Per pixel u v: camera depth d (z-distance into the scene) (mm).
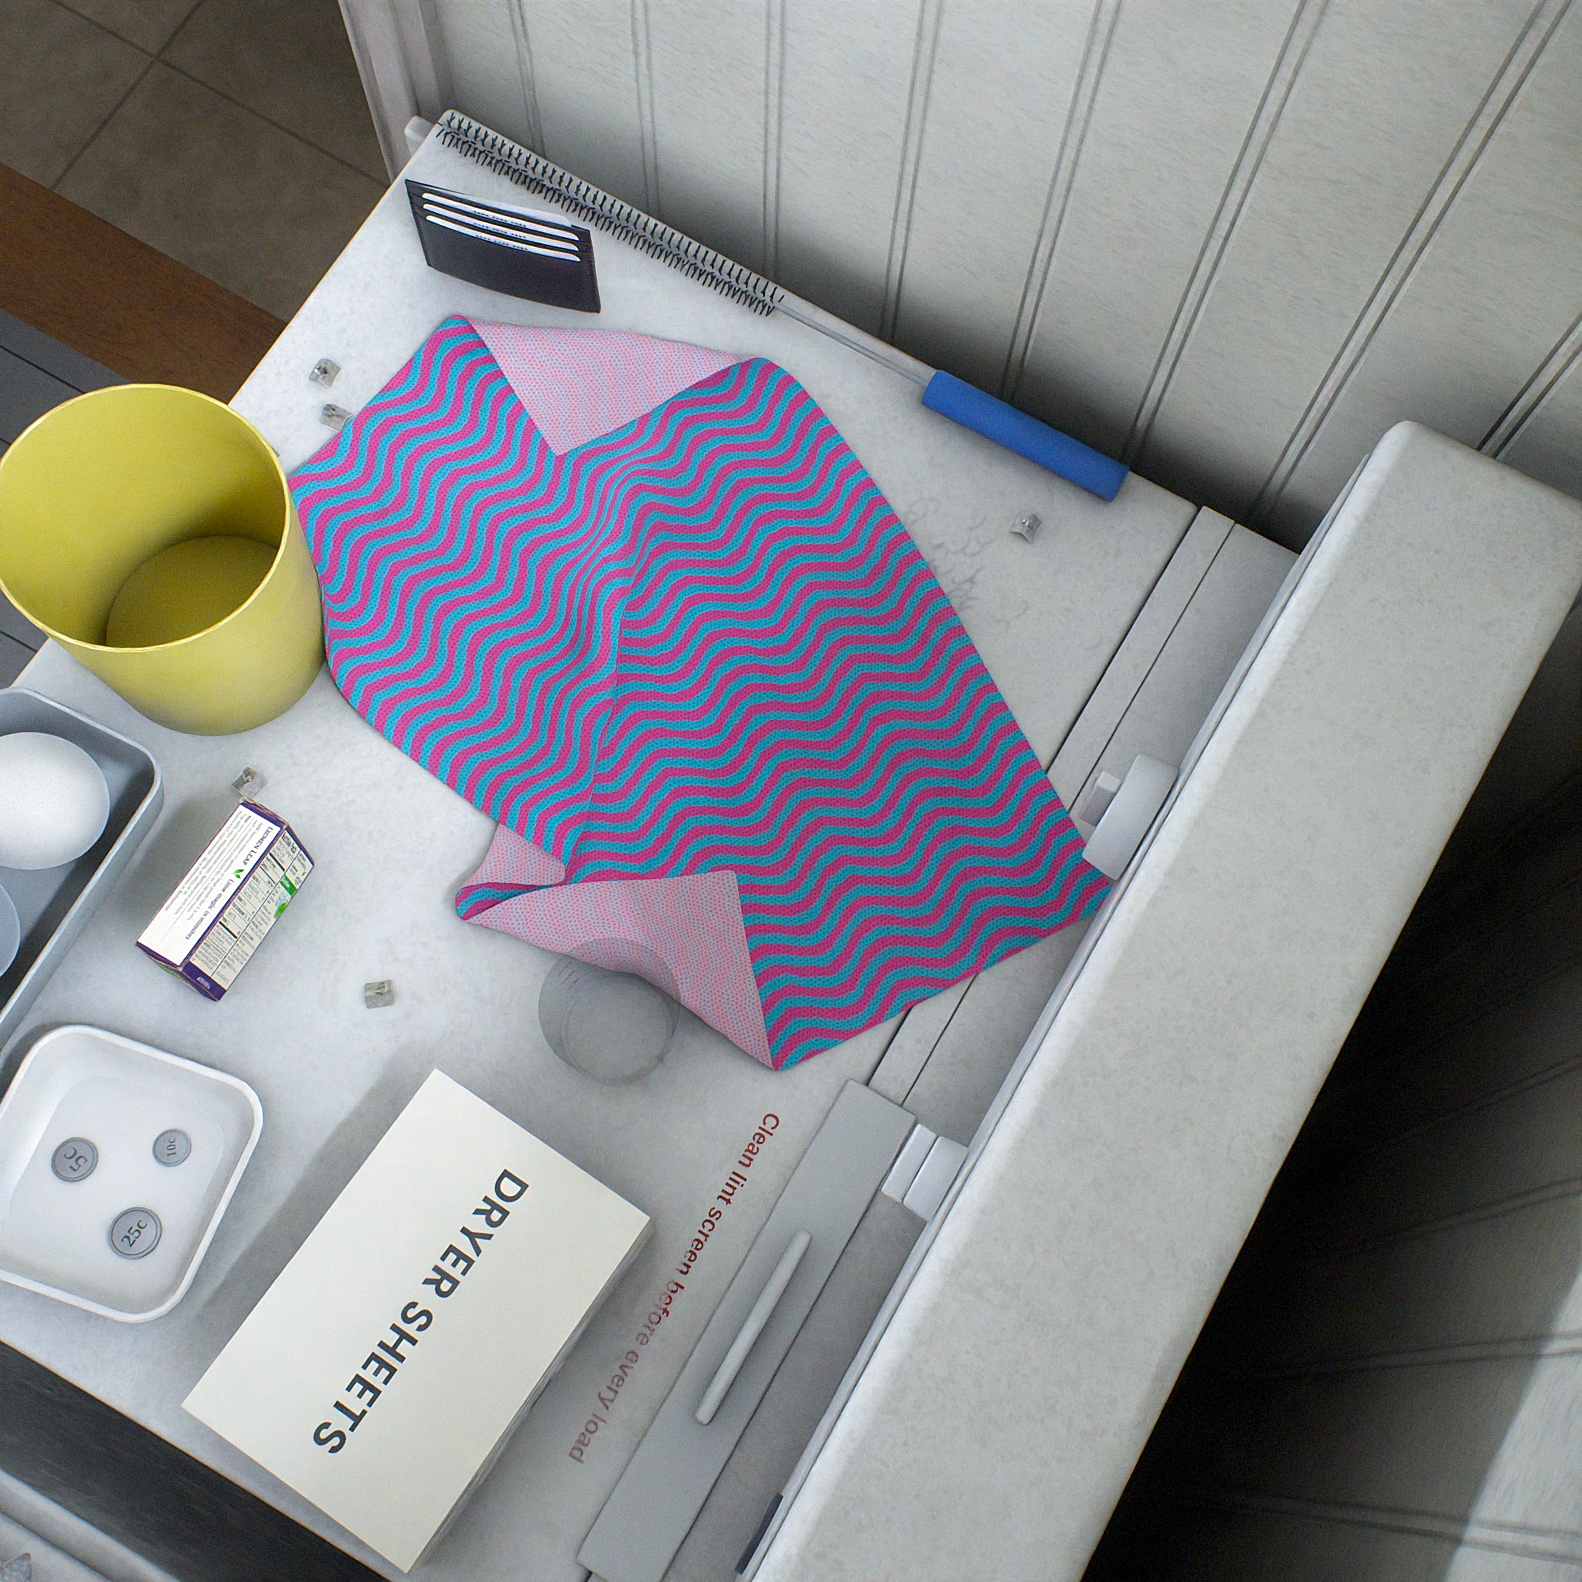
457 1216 972
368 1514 933
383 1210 972
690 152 1184
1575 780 1280
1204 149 950
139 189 2240
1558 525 968
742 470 1156
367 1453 940
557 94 1208
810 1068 1057
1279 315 1026
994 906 1084
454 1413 946
